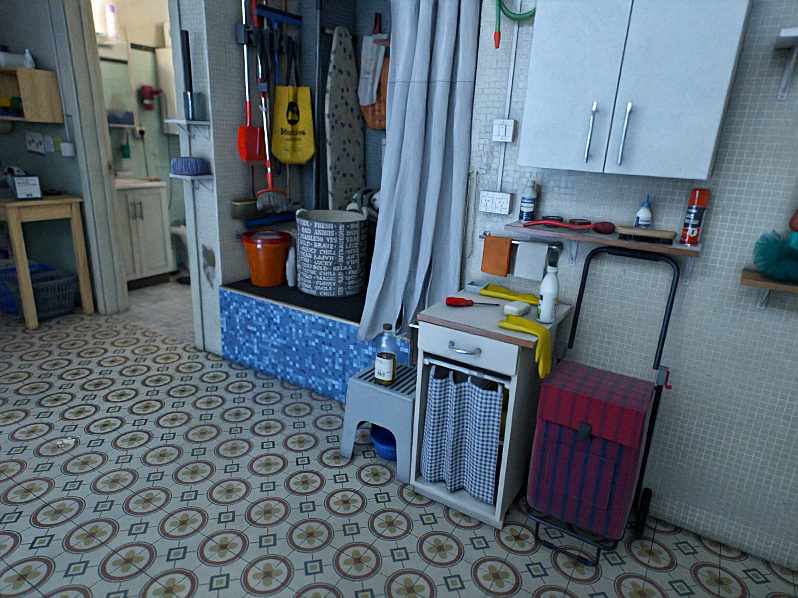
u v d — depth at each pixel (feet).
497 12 5.947
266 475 6.959
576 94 5.208
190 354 10.385
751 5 4.907
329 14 10.182
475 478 6.162
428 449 6.314
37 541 5.778
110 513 6.202
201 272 10.088
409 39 6.886
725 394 5.847
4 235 13.513
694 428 6.095
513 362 5.429
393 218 7.408
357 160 11.234
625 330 6.234
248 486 6.738
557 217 6.240
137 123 14.521
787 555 5.917
